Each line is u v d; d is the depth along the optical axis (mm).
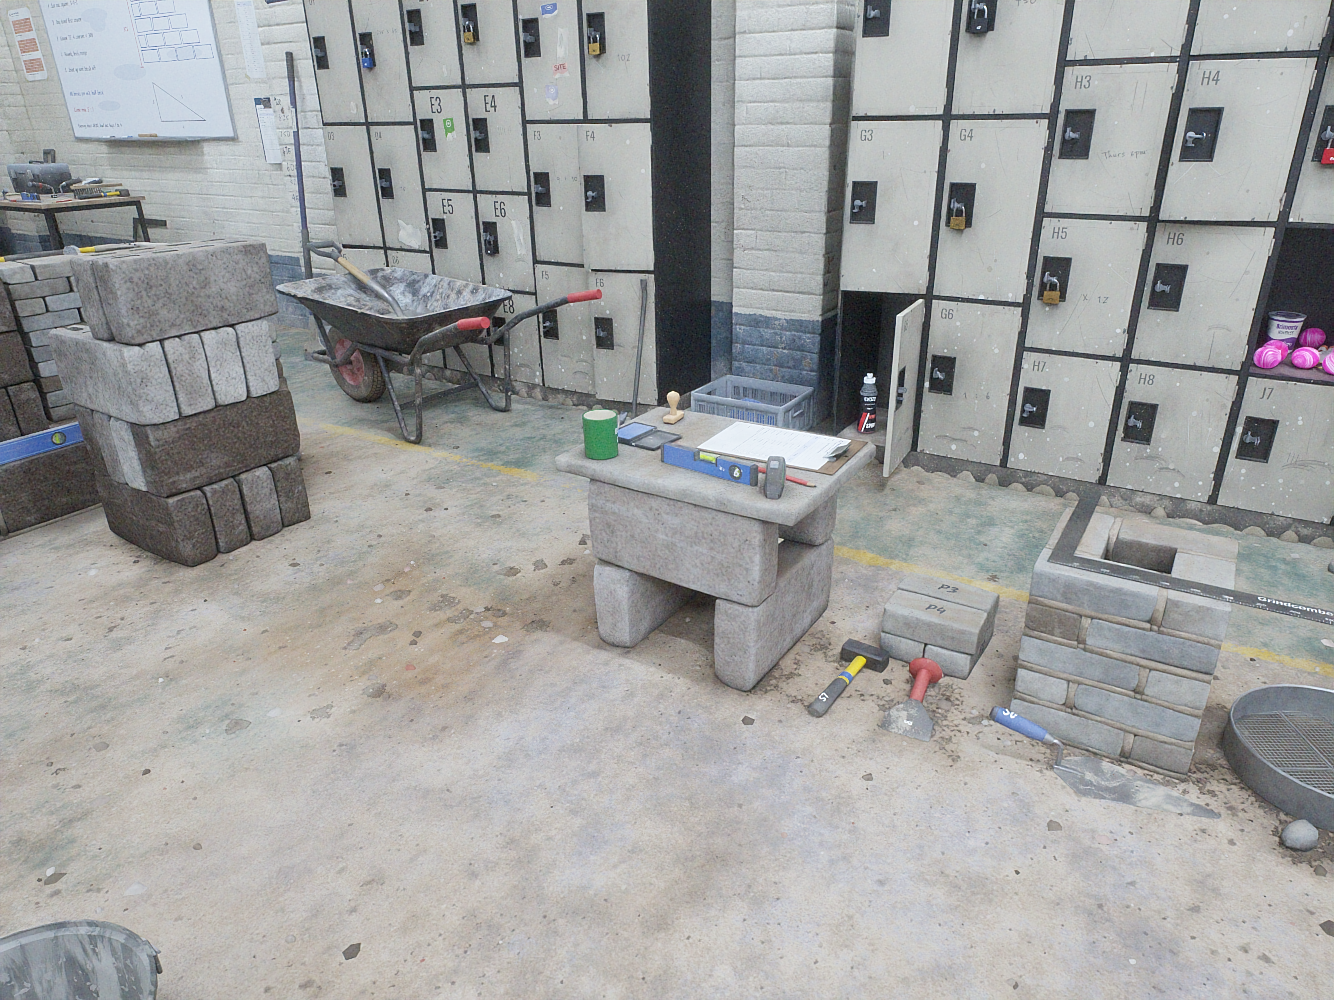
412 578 2478
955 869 1503
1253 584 2370
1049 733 1712
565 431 3597
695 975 1327
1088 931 1386
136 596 2410
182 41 5060
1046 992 1292
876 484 3039
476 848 1564
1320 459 2486
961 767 1734
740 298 3568
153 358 2346
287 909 1450
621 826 1606
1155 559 1787
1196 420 2618
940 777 1709
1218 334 2511
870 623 2223
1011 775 1711
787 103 3193
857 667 2006
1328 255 2652
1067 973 1320
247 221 5342
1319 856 1516
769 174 3321
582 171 3344
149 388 2354
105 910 1454
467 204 3816
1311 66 2202
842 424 3326
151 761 1790
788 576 2008
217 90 5048
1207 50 2295
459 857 1545
